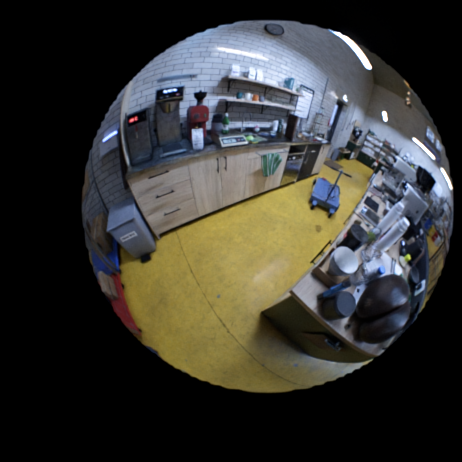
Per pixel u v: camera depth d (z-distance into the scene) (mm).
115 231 665
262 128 2080
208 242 1446
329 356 401
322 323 336
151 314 663
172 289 950
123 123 547
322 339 355
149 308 700
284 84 1649
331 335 320
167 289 930
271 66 1339
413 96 1492
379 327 190
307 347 576
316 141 2355
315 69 1730
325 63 1686
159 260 1117
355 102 3504
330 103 2739
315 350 502
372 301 273
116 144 666
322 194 2314
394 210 566
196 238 1447
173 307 824
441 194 2530
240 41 783
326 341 319
